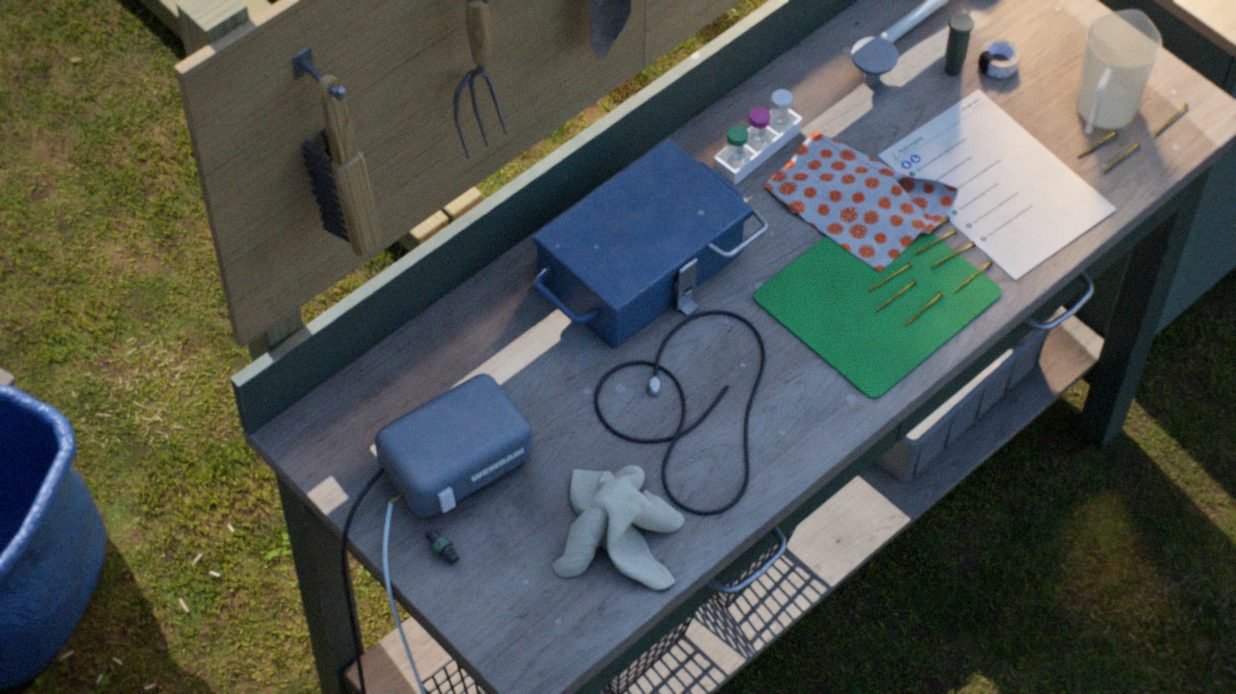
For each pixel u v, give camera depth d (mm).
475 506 3137
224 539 4116
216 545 4106
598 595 3061
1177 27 3732
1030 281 3365
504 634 3026
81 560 3925
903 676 3977
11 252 4473
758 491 3156
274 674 3966
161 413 4269
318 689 3946
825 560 3867
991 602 4057
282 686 3951
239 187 2833
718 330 3309
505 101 3141
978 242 3404
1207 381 4335
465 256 3308
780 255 3388
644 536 3113
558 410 3228
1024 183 3469
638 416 3224
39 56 4768
